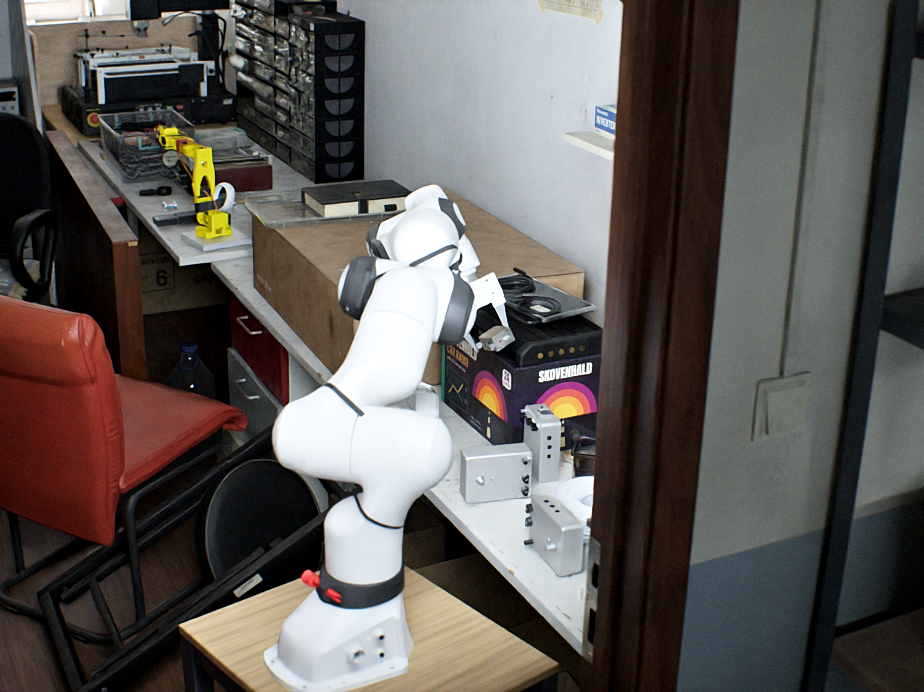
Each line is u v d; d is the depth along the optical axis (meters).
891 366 1.722
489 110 3.705
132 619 3.304
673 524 1.602
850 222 1.605
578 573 2.239
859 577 1.830
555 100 3.370
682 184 1.449
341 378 1.846
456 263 2.207
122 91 5.224
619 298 1.562
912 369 1.745
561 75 3.327
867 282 1.617
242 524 3.277
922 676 1.720
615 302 1.594
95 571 3.257
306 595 2.070
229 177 4.364
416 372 1.891
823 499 1.740
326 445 1.791
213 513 3.220
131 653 2.914
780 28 1.461
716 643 1.730
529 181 3.550
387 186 3.516
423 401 2.663
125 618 3.306
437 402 2.670
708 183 1.464
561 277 3.038
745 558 1.703
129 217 4.888
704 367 1.546
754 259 1.549
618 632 1.689
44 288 4.455
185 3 5.366
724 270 1.532
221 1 5.436
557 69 3.341
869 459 1.760
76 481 3.043
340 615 1.849
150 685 3.046
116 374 3.568
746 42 1.445
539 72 3.425
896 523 1.832
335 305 2.926
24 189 4.567
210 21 5.382
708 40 1.404
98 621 3.285
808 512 1.734
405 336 1.892
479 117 3.765
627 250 1.532
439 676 1.882
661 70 1.445
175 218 4.014
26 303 2.907
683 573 1.638
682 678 1.720
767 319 1.588
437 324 2.051
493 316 2.714
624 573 1.657
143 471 3.131
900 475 1.802
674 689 1.700
